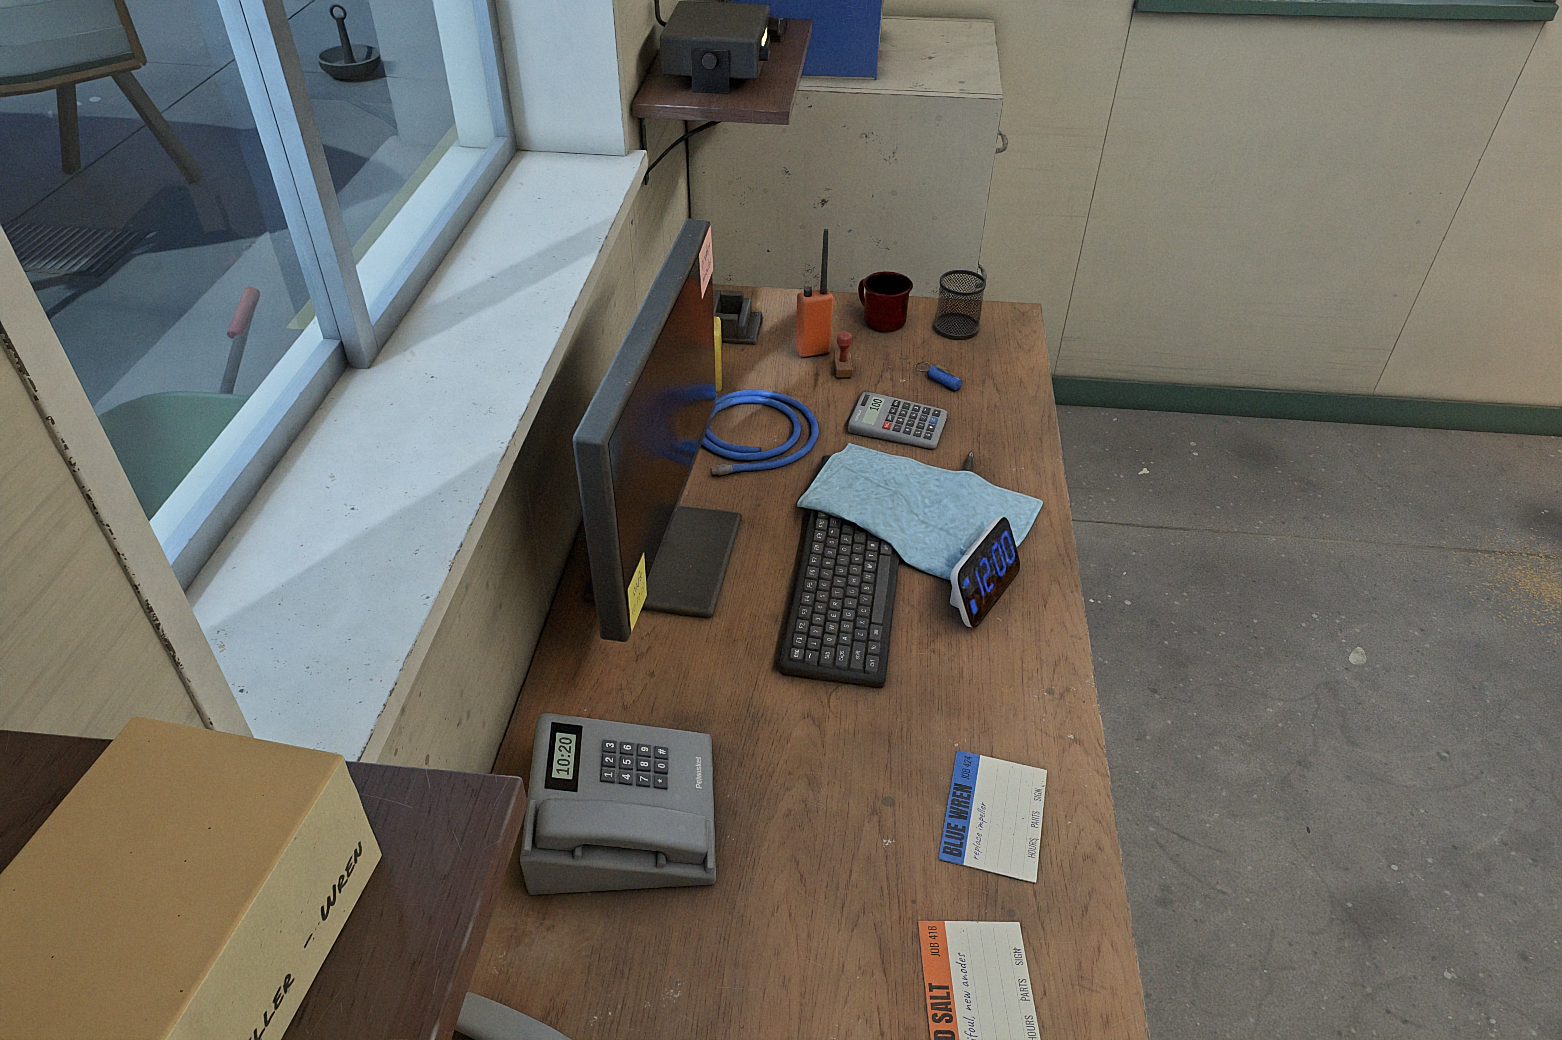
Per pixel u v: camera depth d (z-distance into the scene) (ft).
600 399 3.839
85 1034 1.137
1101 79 8.356
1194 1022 5.978
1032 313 6.803
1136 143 8.638
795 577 5.051
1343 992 6.112
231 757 1.390
